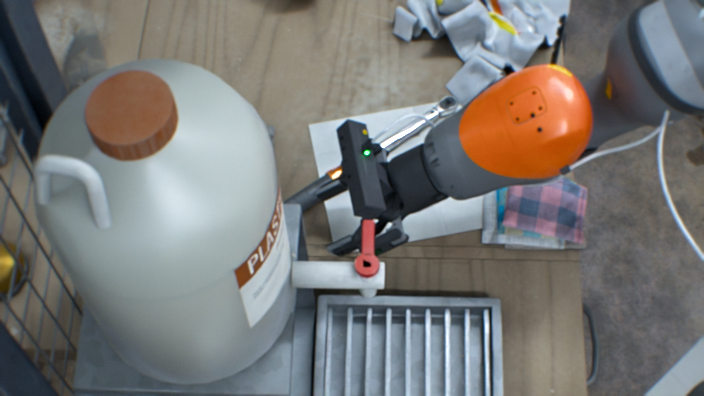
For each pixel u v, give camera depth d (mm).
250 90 1564
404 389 1361
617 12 2782
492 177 1276
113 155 823
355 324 1400
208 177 848
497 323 1367
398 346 1386
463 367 1373
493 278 1431
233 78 1574
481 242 1454
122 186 836
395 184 1324
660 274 2452
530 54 1558
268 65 1583
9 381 914
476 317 1403
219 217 851
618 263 2464
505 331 1399
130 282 862
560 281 1429
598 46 2732
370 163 1300
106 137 807
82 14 1633
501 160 1253
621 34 1190
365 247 1063
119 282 865
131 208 835
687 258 2469
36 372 991
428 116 1520
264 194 889
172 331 952
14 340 969
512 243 1441
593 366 1501
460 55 1579
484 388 1361
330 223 1467
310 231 1463
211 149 856
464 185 1291
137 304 901
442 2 1572
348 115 1543
